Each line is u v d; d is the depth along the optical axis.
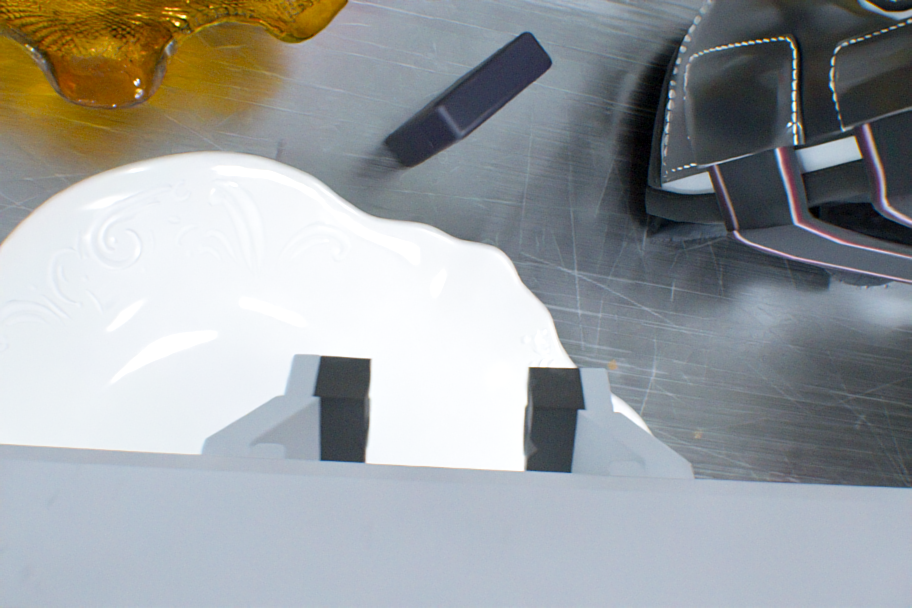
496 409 0.397
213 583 0.171
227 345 0.387
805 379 0.455
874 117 0.313
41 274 0.348
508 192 0.427
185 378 0.384
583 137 0.436
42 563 0.173
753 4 0.376
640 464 0.213
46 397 0.365
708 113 0.377
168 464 0.194
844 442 0.459
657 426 0.438
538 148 0.431
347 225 0.372
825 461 0.456
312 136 0.409
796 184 0.348
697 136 0.383
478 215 0.423
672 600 0.172
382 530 0.183
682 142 0.401
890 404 0.465
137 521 0.182
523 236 0.427
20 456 0.194
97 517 0.182
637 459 0.215
